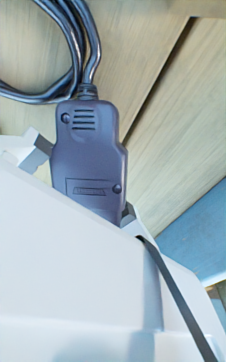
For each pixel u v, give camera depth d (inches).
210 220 6.91
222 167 6.55
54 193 2.31
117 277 2.28
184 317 2.35
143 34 3.65
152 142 5.55
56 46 3.68
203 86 4.48
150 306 2.46
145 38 3.70
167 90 4.48
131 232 5.04
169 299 3.00
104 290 1.97
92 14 3.38
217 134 5.52
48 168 5.93
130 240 3.16
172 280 3.11
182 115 4.99
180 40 4.04
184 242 7.81
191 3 2.36
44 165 5.83
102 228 2.67
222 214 6.51
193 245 7.33
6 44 3.59
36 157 3.37
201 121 5.17
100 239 2.47
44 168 5.92
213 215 6.84
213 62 4.12
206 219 7.09
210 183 7.14
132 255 2.89
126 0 3.28
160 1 3.32
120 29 3.56
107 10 3.35
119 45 3.75
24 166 3.44
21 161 3.33
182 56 3.99
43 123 4.82
